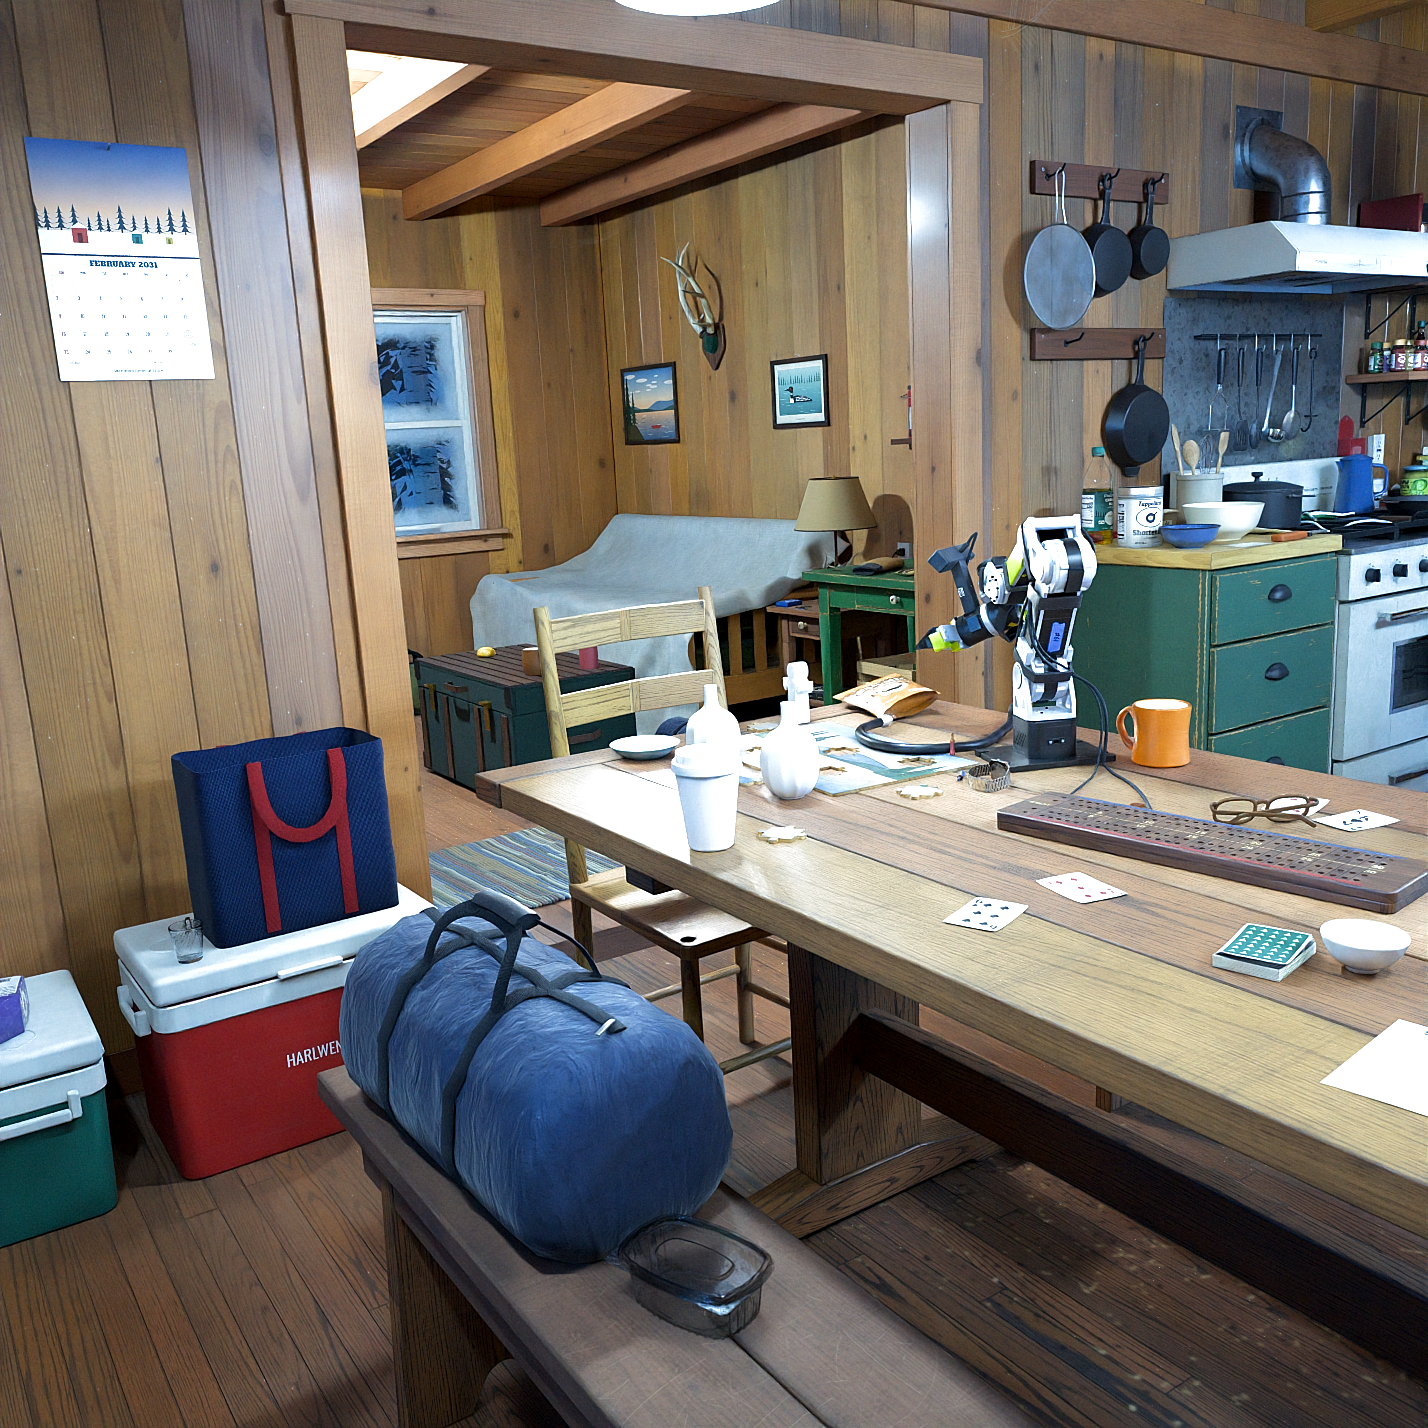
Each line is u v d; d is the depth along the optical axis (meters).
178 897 2.756
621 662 5.881
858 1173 2.175
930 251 3.718
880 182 5.285
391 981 1.602
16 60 2.380
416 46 2.858
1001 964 1.286
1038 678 2.004
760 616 5.652
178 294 2.582
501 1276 1.349
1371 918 1.354
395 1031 1.555
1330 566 3.804
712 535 6.459
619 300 7.067
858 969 1.380
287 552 2.776
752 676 5.665
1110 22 3.843
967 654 3.906
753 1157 2.396
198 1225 2.272
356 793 2.542
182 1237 2.238
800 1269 1.336
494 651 5.308
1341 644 3.884
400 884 2.765
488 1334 1.783
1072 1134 1.774
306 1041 2.484
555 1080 1.314
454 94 4.826
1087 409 4.065
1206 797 1.813
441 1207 1.478
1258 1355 1.827
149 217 2.533
